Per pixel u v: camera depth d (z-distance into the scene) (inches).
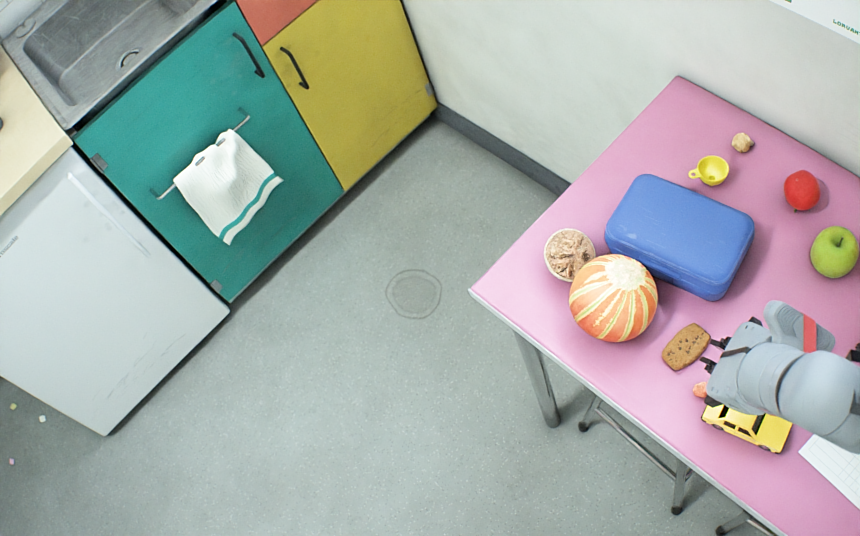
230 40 64.22
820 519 34.84
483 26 68.71
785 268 42.73
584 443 69.19
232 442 77.71
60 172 58.77
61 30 69.20
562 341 43.92
